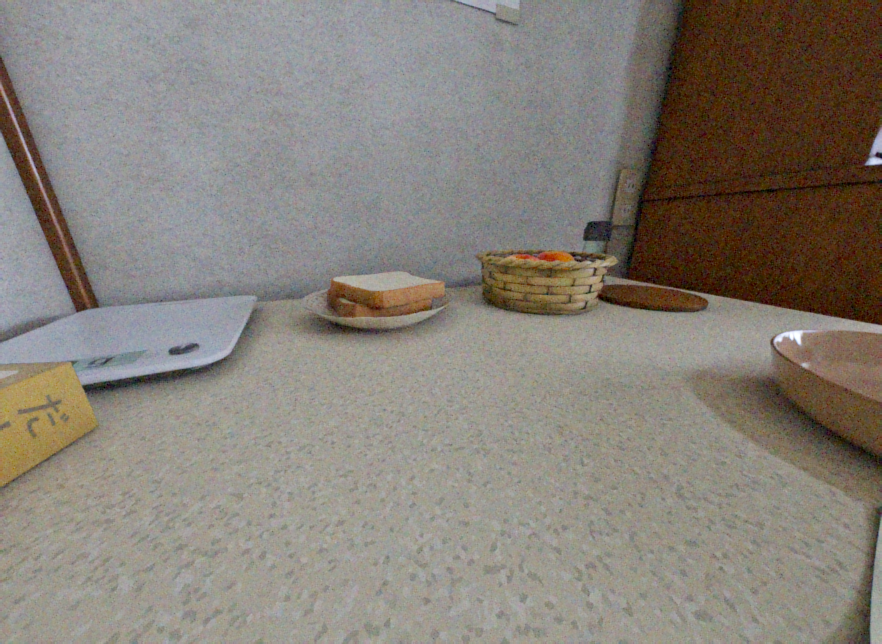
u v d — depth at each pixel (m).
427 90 0.495
